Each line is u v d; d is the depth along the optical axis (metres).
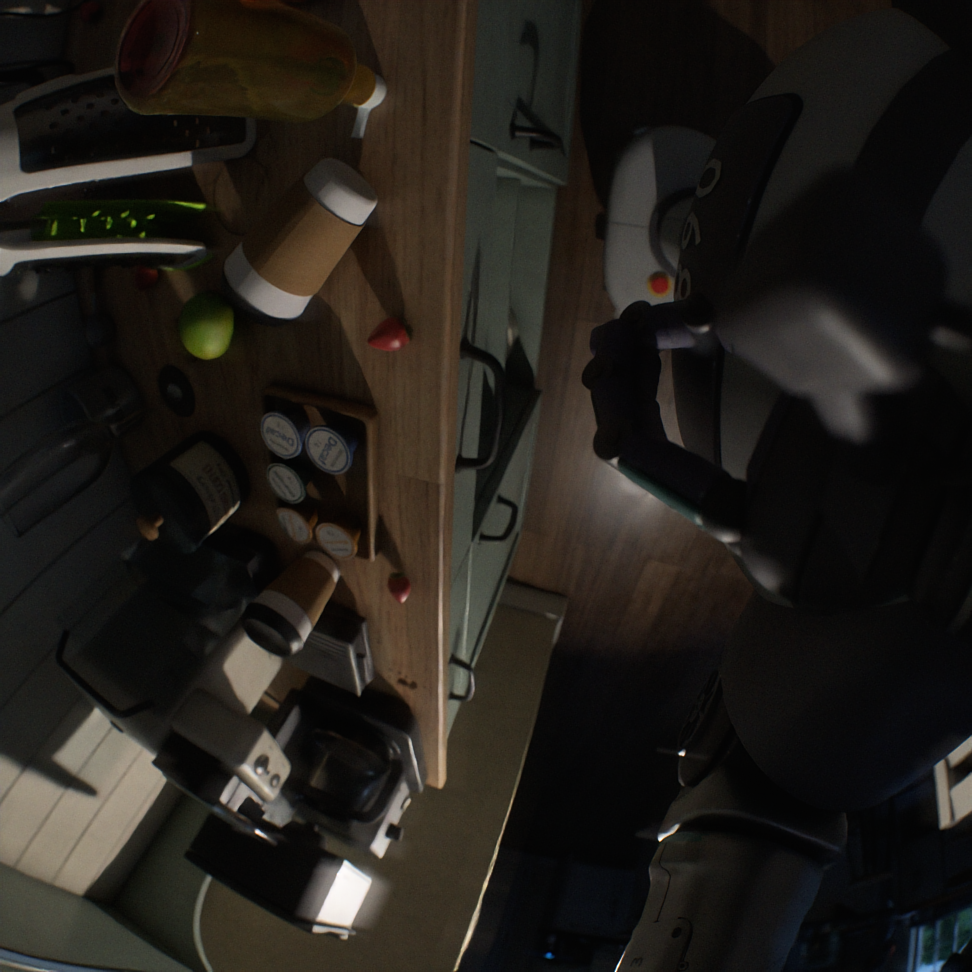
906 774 0.080
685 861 0.121
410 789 0.721
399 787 0.650
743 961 0.074
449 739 1.183
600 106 0.790
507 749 1.164
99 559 0.484
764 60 0.588
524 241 0.934
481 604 0.968
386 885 0.825
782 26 0.513
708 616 1.489
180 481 0.359
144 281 0.313
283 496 0.381
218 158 0.227
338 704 0.576
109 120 0.152
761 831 0.116
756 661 0.131
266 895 0.347
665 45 0.653
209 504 0.381
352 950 0.671
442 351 0.297
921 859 1.860
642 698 1.861
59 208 0.177
